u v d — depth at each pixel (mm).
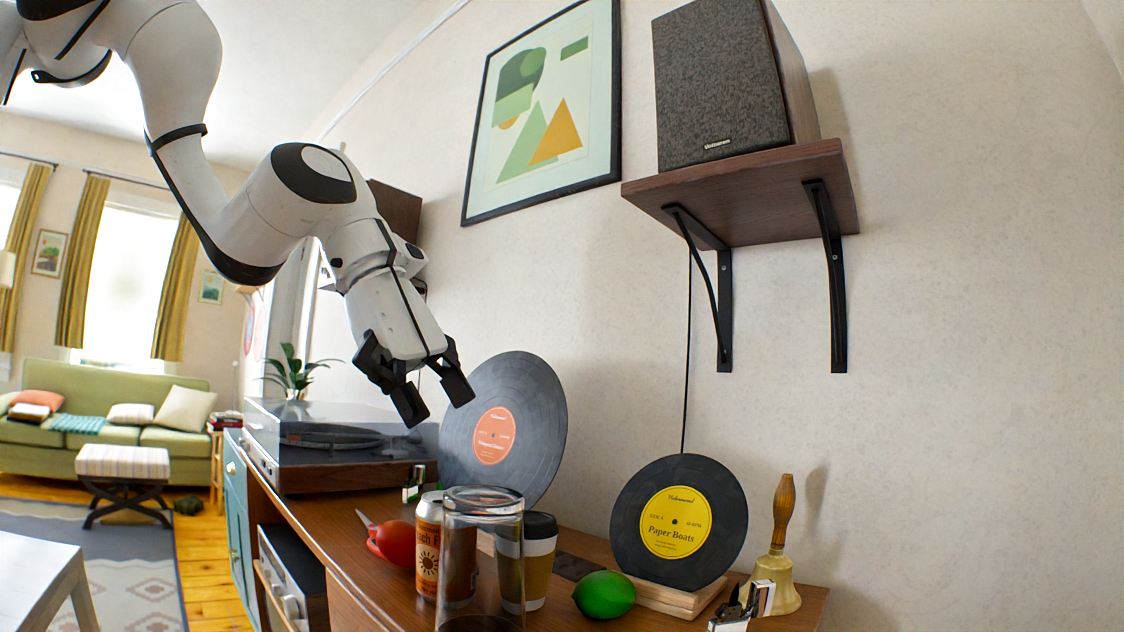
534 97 940
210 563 1494
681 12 454
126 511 1586
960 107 381
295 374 1220
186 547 1552
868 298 469
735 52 397
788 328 538
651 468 524
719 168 391
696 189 429
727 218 497
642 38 762
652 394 663
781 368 538
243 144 2810
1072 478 251
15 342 1639
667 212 489
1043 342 305
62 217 1955
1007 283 344
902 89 438
